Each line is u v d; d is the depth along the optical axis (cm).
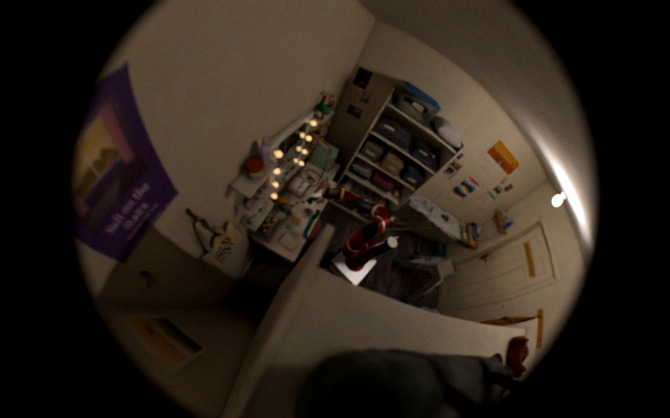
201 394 13.9
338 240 240.0
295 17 39.7
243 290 162.5
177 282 52.9
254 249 175.9
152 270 35.4
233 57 33.1
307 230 153.4
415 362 15.2
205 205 59.3
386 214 103.0
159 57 14.5
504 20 9.1
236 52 32.7
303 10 39.3
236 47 31.3
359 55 135.6
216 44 25.2
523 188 143.2
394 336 32.9
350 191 236.4
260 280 176.3
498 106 107.9
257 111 61.8
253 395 16.2
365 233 101.0
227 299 142.9
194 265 65.4
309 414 9.7
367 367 15.0
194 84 27.8
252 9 24.6
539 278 85.6
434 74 121.4
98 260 12.2
